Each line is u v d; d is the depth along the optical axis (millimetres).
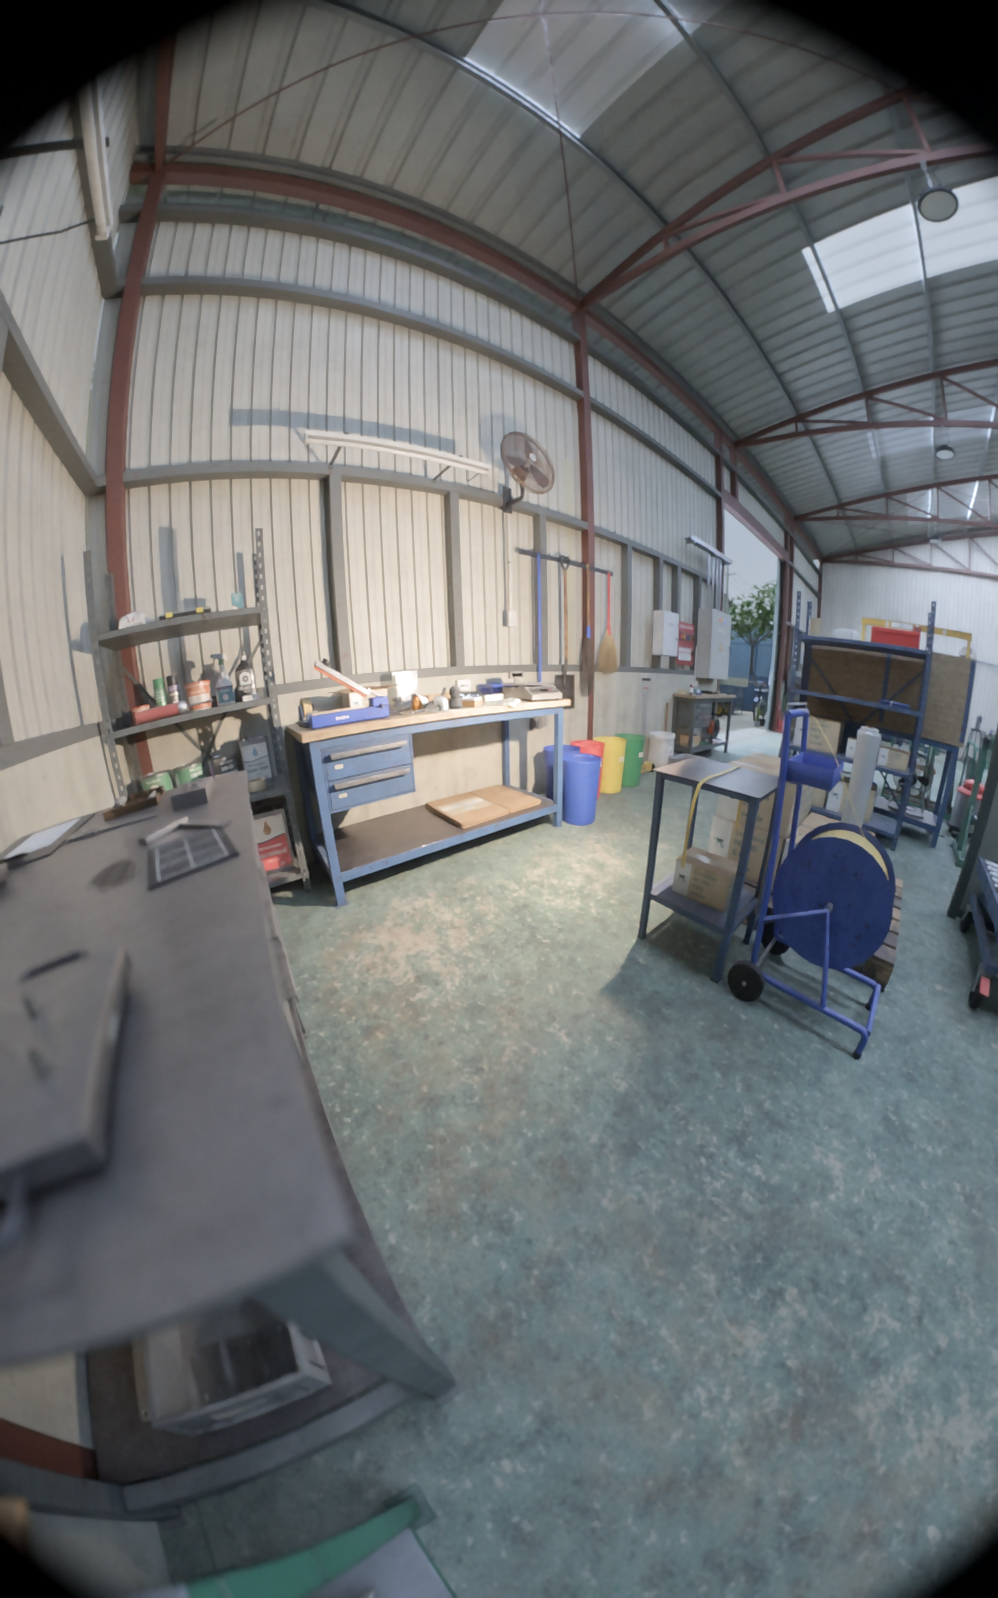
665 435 3613
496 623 3072
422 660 2767
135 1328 71
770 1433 289
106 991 198
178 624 1421
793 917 1147
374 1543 131
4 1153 85
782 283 1705
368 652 2515
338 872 1987
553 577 3262
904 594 6932
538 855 2536
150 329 959
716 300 2144
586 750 3328
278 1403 309
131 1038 204
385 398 1973
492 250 1752
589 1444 355
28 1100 114
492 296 2000
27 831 689
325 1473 284
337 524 2041
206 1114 169
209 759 1869
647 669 4278
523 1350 521
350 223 1338
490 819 2618
